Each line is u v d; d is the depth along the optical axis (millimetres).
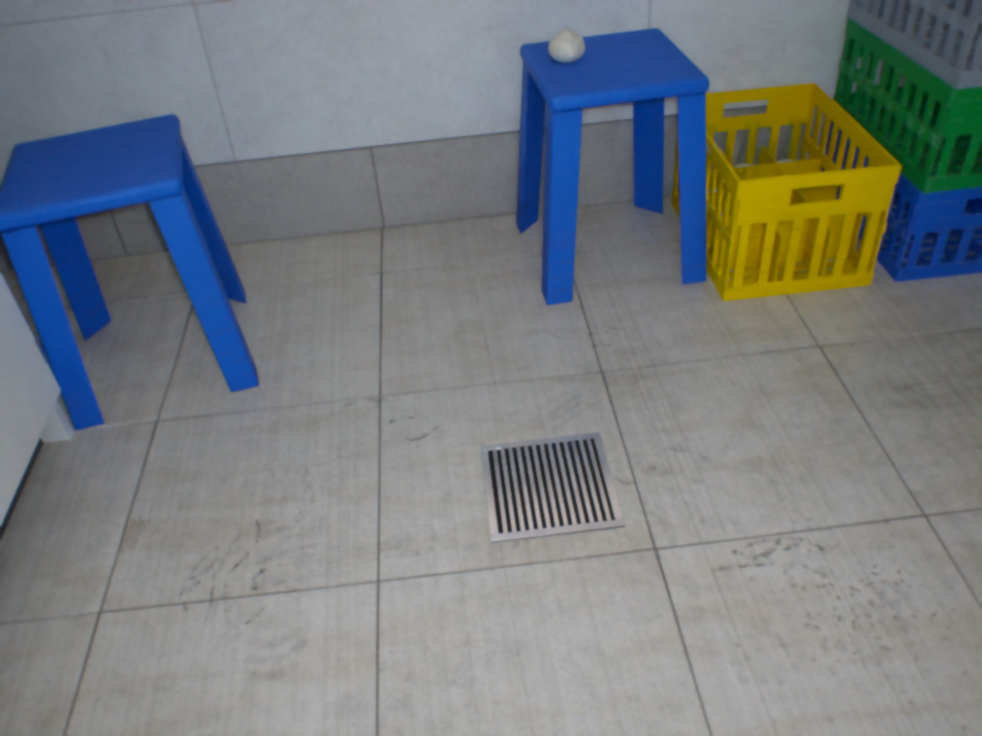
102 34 1648
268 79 1734
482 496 1324
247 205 1911
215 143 1813
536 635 1128
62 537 1319
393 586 1205
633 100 1473
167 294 1831
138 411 1539
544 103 1751
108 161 1383
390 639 1139
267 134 1809
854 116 1756
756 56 1794
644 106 1775
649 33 1659
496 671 1092
